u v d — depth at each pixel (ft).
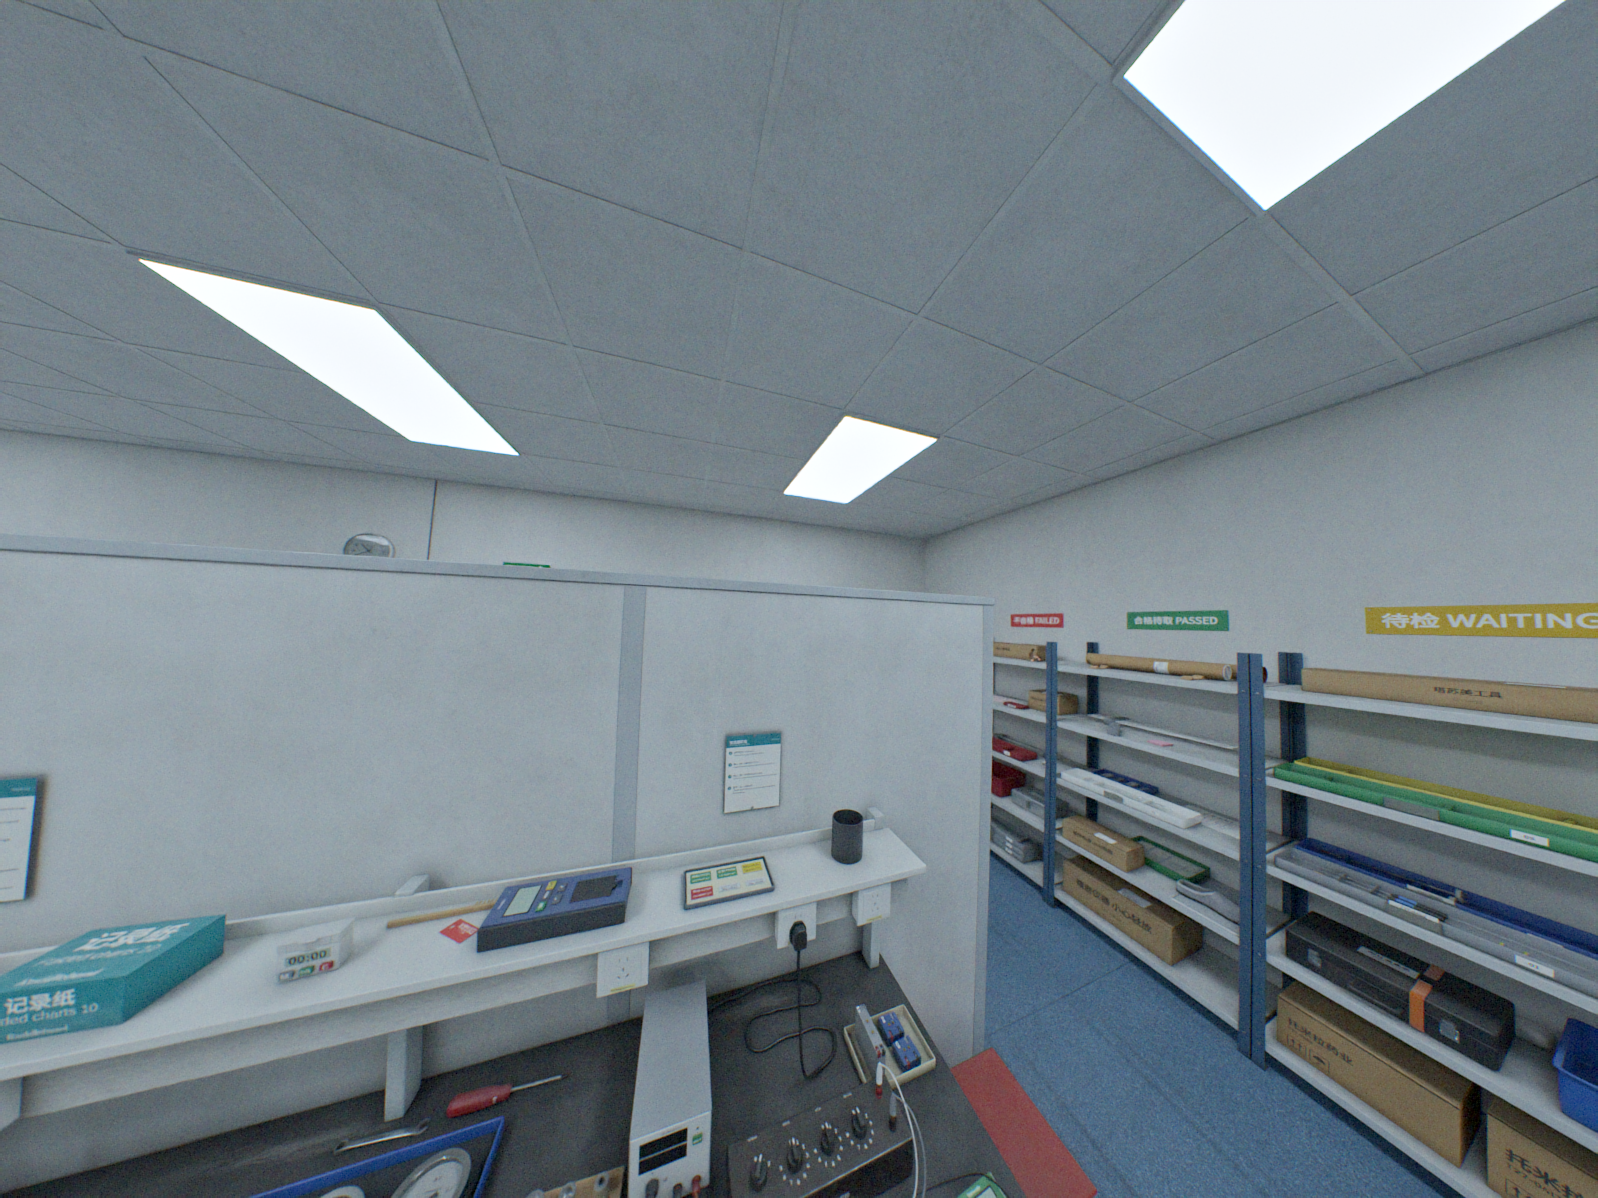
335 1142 1.918
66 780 1.801
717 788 3.014
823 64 2.059
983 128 2.319
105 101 2.168
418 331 4.170
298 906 2.097
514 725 2.545
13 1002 1.329
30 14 1.807
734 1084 2.307
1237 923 4.883
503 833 2.486
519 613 2.589
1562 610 3.478
